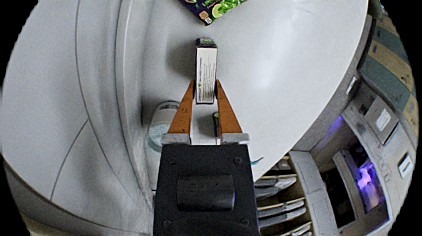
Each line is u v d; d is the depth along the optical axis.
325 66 0.220
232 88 0.266
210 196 0.079
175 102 0.274
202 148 0.115
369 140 0.891
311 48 0.197
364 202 1.129
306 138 1.828
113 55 0.126
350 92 1.177
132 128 0.235
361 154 2.166
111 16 0.084
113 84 0.151
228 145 0.118
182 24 0.177
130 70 0.166
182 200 0.078
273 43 0.200
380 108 0.594
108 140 0.163
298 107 0.305
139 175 0.338
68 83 0.063
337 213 3.339
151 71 0.229
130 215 0.268
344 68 0.214
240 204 0.085
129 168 0.280
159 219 0.076
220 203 0.078
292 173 1.336
